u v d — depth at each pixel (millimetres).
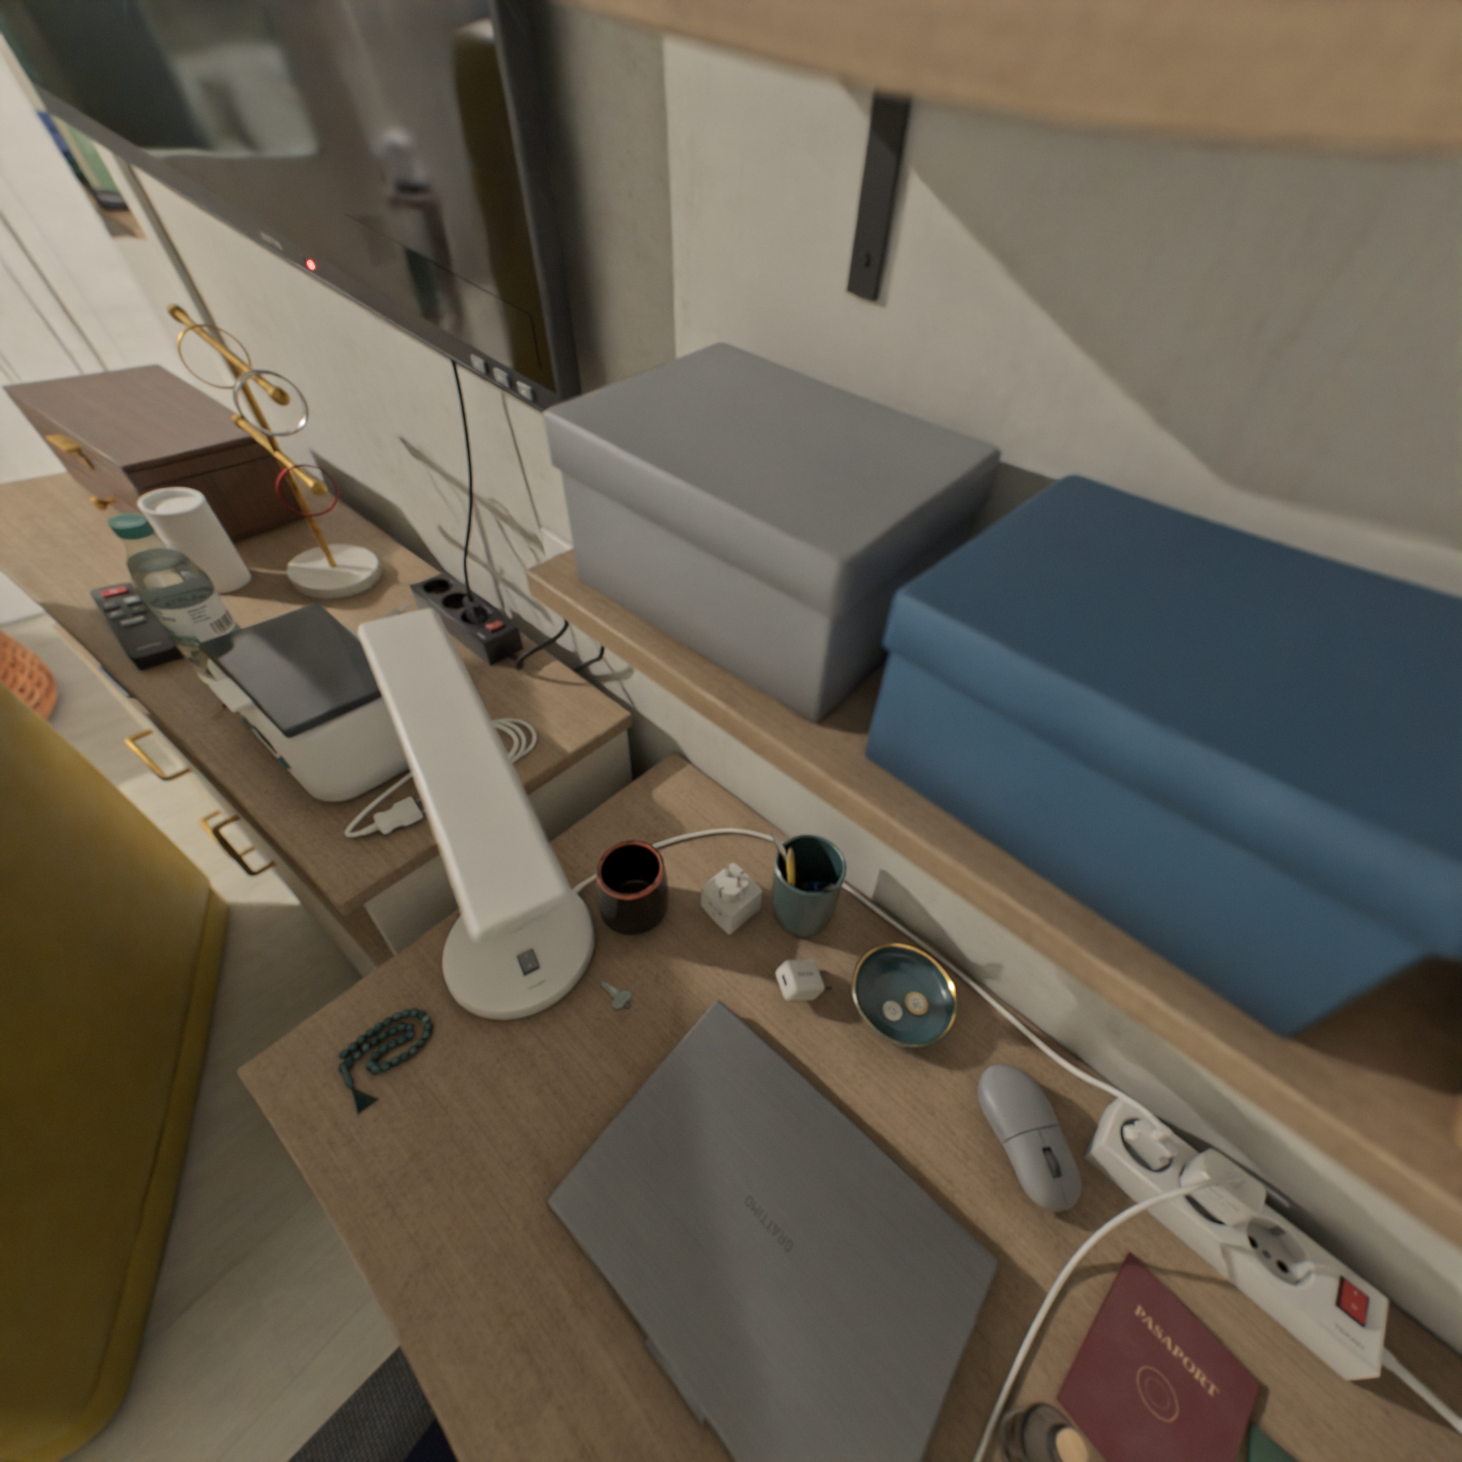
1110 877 372
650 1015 787
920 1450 581
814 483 437
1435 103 181
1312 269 374
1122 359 433
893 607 374
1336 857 290
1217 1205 660
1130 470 457
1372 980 313
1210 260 393
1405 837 278
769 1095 719
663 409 491
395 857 836
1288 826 295
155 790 1872
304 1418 1171
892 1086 754
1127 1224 697
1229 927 342
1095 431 459
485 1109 725
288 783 900
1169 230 397
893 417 499
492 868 435
